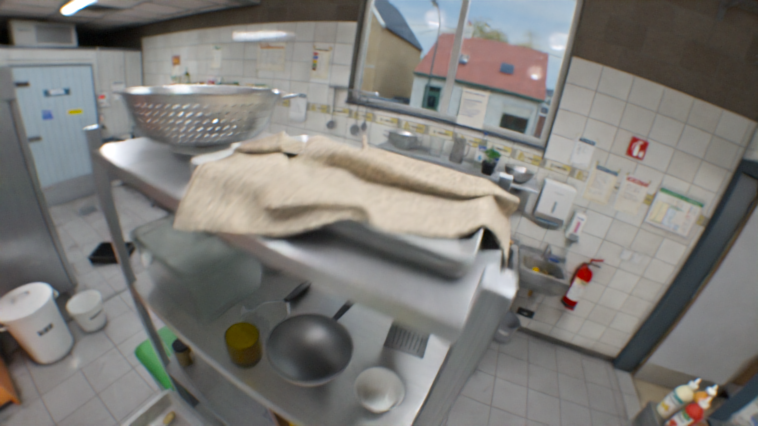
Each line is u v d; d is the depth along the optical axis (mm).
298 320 636
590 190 1962
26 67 2207
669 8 1276
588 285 2210
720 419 995
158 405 720
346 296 285
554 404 1896
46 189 2860
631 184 1803
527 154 2088
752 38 1088
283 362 569
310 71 2574
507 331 2395
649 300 1994
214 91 711
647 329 2003
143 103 410
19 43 2113
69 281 1796
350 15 2231
